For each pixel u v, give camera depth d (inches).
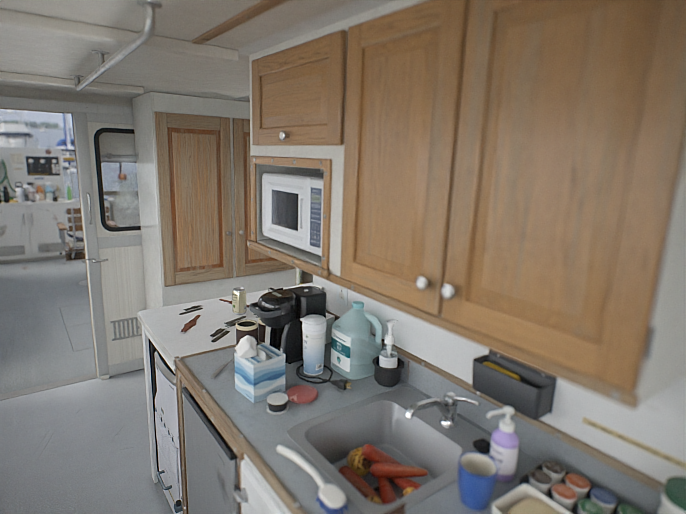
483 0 31.06
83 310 183.70
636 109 24.59
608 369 26.85
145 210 119.84
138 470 93.07
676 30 22.47
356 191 44.99
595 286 27.23
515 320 31.65
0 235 247.83
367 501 39.04
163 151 107.36
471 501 38.15
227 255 122.32
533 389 41.83
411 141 38.02
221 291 124.29
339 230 49.17
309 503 38.72
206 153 113.64
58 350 146.81
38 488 87.28
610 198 26.04
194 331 74.94
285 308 61.68
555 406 43.46
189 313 83.19
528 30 28.71
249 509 45.55
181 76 82.00
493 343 33.72
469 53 32.42
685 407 34.70
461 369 52.57
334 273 50.83
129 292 129.16
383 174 41.31
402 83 38.17
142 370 135.33
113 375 131.77
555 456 43.75
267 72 57.04
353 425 53.33
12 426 106.28
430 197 36.89
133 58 67.23
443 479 42.03
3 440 101.14
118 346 130.32
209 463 55.82
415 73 36.86
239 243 123.72
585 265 27.35
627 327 25.75
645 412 37.04
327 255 51.08
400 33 37.72
